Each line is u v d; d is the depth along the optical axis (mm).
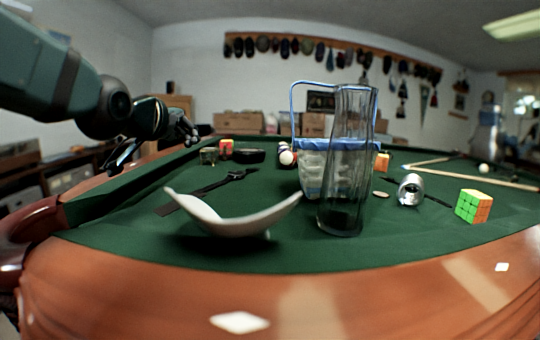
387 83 2539
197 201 274
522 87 1486
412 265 144
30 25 55
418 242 176
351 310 109
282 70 2484
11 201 473
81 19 1000
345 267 149
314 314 108
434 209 346
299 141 352
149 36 2160
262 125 2328
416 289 117
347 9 1841
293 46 2306
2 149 535
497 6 789
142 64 2149
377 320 98
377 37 2345
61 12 768
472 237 168
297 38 2346
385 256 159
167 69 2401
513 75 1608
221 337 89
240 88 2534
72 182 952
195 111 2592
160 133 252
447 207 353
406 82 2529
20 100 65
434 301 102
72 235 142
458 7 1113
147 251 150
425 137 2776
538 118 1286
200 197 372
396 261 150
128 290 106
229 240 184
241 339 90
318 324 100
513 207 323
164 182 450
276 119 2665
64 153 1013
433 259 146
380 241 184
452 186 509
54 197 202
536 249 112
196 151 734
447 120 2695
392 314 100
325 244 183
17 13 385
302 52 2393
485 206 256
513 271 100
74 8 880
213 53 2382
